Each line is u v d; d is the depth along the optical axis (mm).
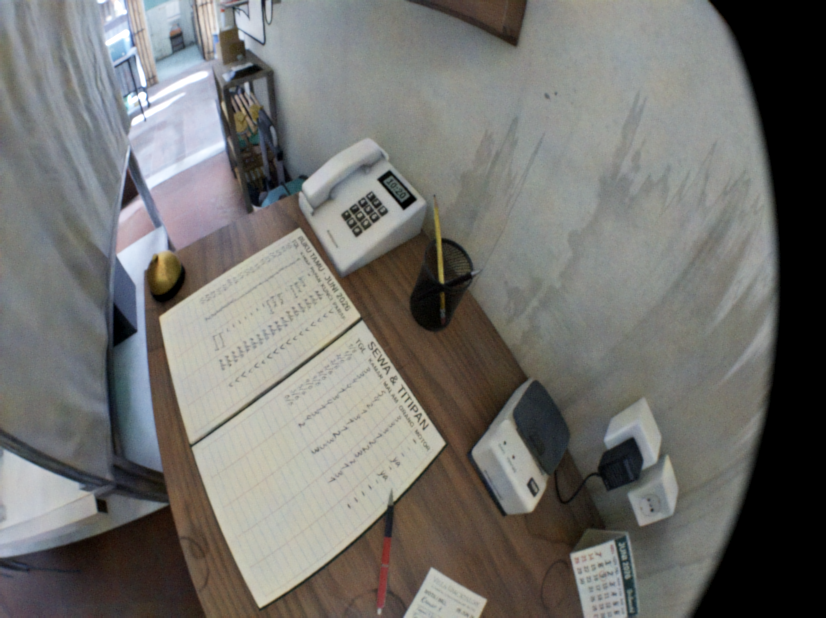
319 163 962
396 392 358
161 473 470
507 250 362
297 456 312
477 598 209
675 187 99
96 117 529
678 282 112
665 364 133
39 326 216
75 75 400
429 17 328
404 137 503
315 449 317
